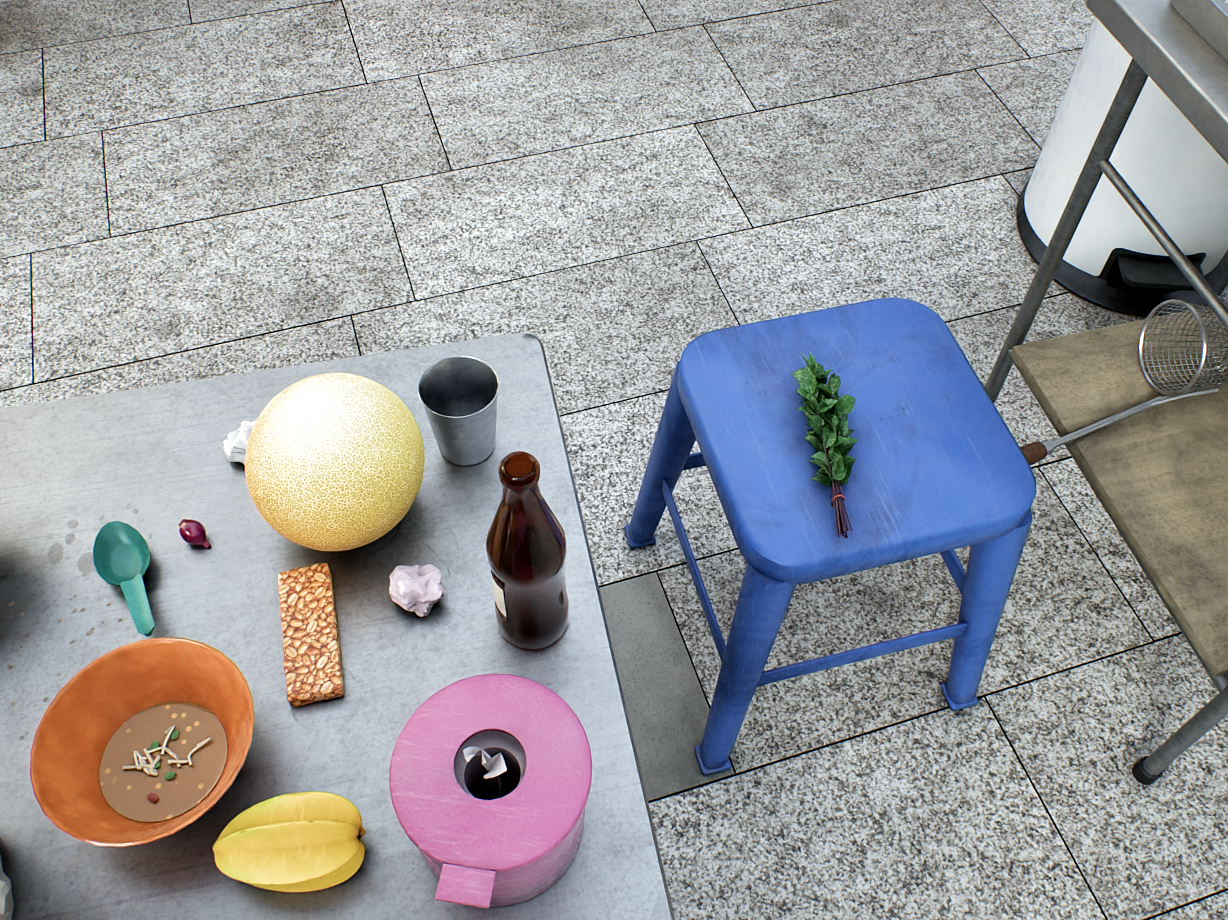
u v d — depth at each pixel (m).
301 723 0.876
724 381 1.192
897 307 1.259
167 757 0.840
